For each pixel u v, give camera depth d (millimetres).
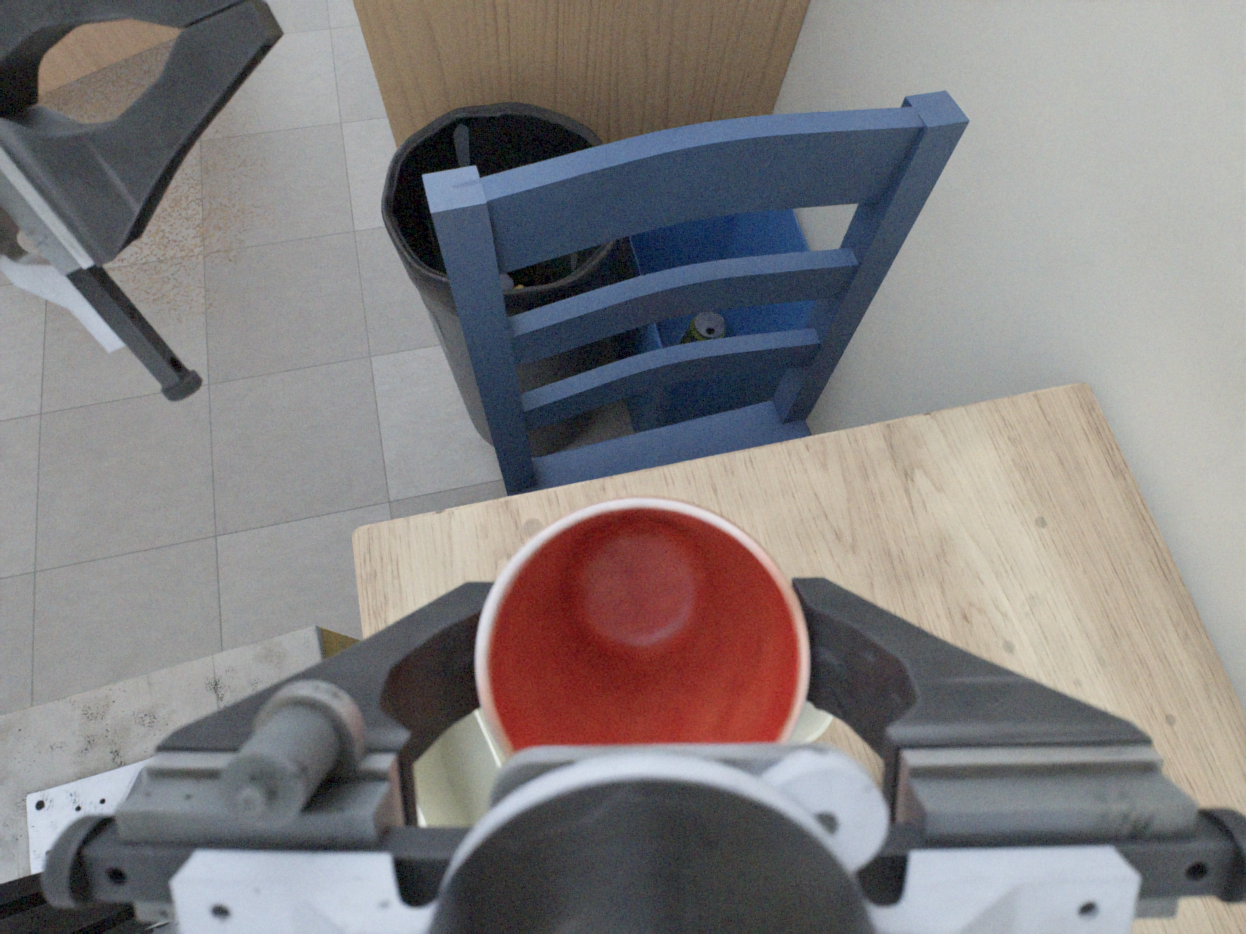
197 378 232
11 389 1227
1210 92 425
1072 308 567
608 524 244
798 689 159
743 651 202
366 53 1565
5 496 1163
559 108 930
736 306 615
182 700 654
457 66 833
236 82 198
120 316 212
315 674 135
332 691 106
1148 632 479
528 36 818
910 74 706
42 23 163
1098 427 532
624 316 575
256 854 97
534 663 197
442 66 828
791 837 74
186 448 1218
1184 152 449
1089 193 528
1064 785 101
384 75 821
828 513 489
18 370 1241
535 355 574
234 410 1250
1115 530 503
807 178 495
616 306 554
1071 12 509
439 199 409
